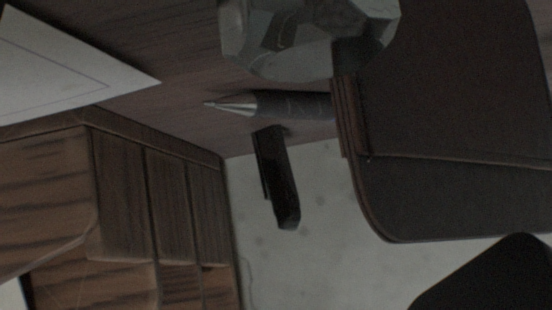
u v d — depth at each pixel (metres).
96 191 0.282
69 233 0.278
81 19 0.214
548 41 0.294
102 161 0.290
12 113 0.269
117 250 0.288
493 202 0.187
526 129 0.207
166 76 0.274
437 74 0.175
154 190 0.328
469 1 0.197
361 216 0.408
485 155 0.185
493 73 0.198
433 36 0.178
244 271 0.419
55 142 0.284
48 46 0.218
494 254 0.102
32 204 0.283
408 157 0.161
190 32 0.236
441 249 0.397
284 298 0.412
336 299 0.406
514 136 0.200
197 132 0.358
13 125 0.289
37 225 0.282
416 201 0.160
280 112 0.306
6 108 0.263
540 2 0.251
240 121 0.350
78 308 0.320
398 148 0.156
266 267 0.416
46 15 0.207
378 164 0.153
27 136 0.288
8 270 0.283
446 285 0.106
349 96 0.150
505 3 0.216
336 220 0.411
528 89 0.214
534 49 0.227
